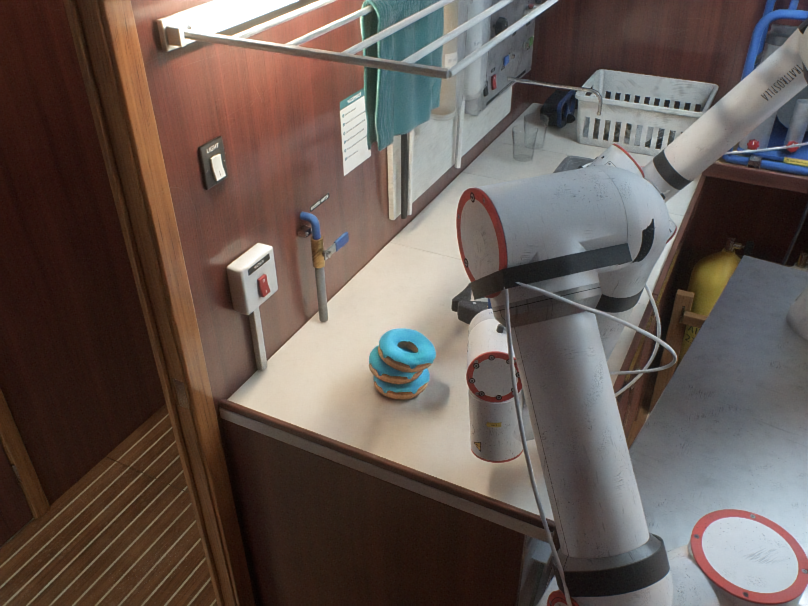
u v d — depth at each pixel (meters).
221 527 1.389
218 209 1.163
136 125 0.954
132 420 2.505
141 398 2.518
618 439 0.753
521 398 1.065
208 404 1.250
